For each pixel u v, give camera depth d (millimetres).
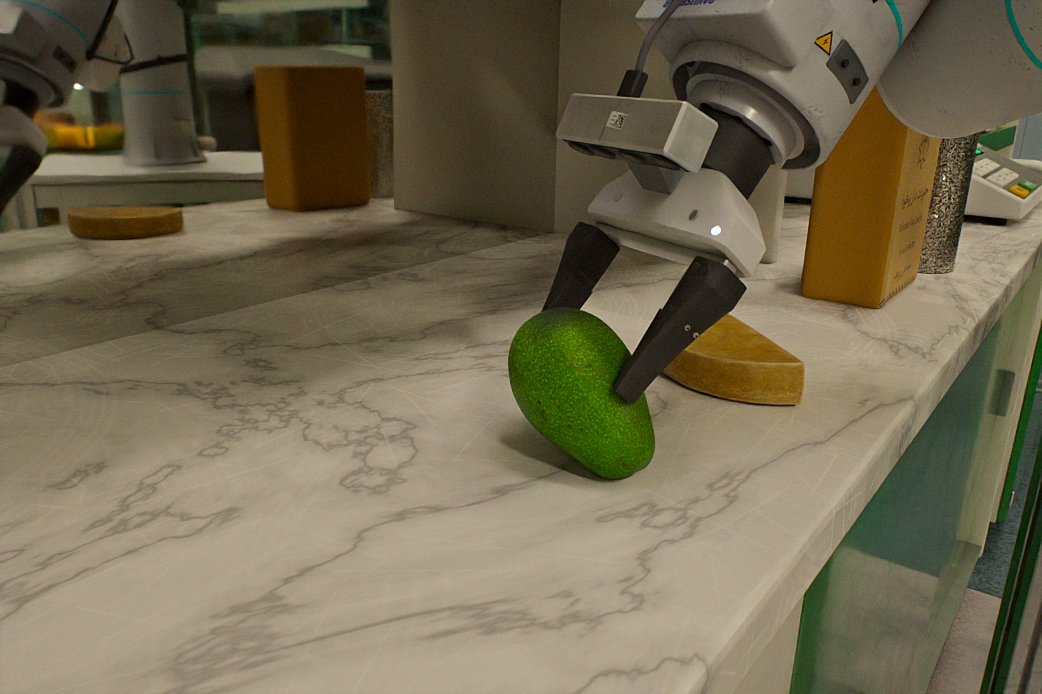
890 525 751
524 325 436
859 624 726
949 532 1428
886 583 805
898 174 708
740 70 406
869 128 713
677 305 396
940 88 456
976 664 1642
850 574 642
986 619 1779
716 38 413
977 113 457
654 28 415
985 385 1406
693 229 404
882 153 711
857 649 745
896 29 421
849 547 616
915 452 782
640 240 448
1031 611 868
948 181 857
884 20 412
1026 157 3757
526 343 425
